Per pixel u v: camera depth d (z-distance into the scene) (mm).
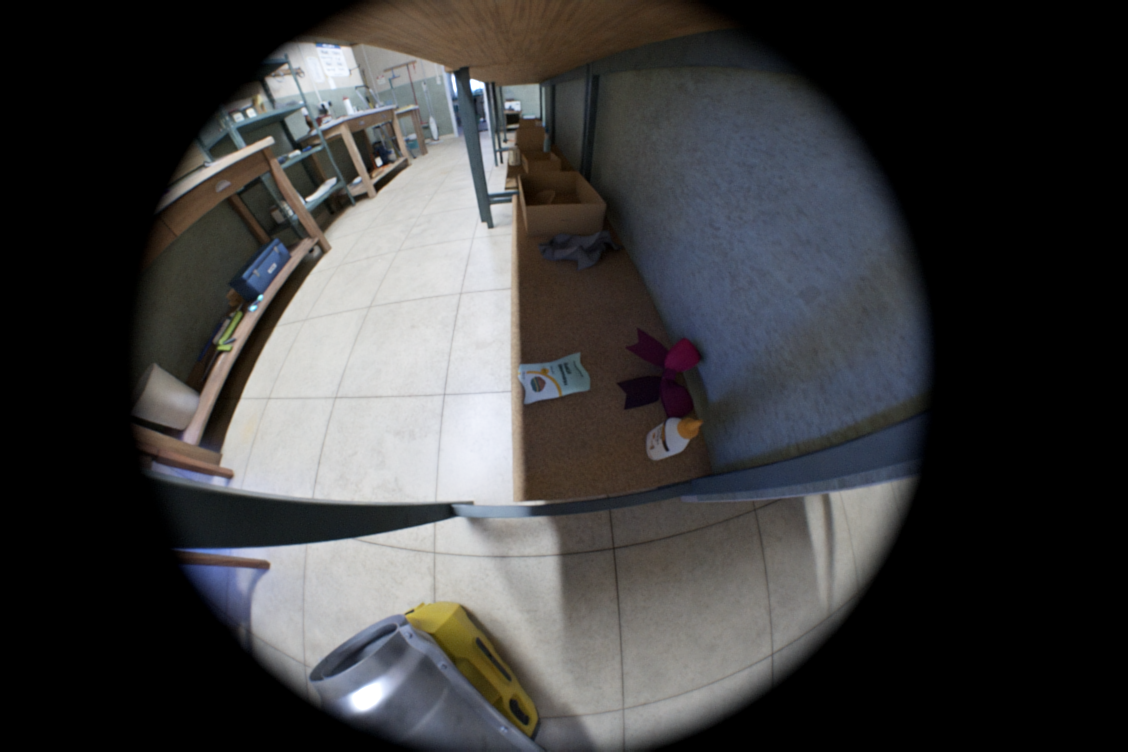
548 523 548
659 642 355
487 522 554
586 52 425
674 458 432
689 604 397
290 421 707
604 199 987
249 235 1048
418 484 606
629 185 710
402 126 3318
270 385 799
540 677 332
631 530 522
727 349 398
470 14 161
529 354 578
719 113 258
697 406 507
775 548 424
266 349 921
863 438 114
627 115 577
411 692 153
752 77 162
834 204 143
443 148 3031
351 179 2082
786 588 351
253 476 582
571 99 1147
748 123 214
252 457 621
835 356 181
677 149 412
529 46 370
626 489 411
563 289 690
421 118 3260
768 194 235
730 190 308
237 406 744
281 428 691
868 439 108
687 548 477
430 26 176
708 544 473
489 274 1048
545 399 517
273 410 732
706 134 311
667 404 455
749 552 437
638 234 726
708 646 322
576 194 1057
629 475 424
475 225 1317
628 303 653
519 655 367
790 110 140
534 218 783
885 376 117
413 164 2574
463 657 279
